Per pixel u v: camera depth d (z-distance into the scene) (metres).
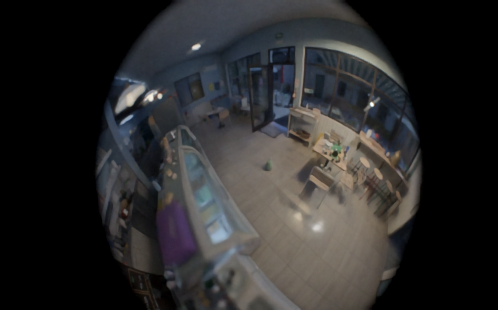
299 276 1.040
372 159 1.487
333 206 1.680
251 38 2.342
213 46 2.646
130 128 1.472
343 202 1.682
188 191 0.681
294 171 2.377
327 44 1.108
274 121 4.295
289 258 1.252
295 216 1.690
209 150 3.226
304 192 1.986
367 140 1.404
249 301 0.359
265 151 2.941
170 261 0.251
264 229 1.599
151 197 1.684
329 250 1.184
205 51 2.868
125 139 1.204
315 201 1.822
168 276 0.385
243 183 2.260
